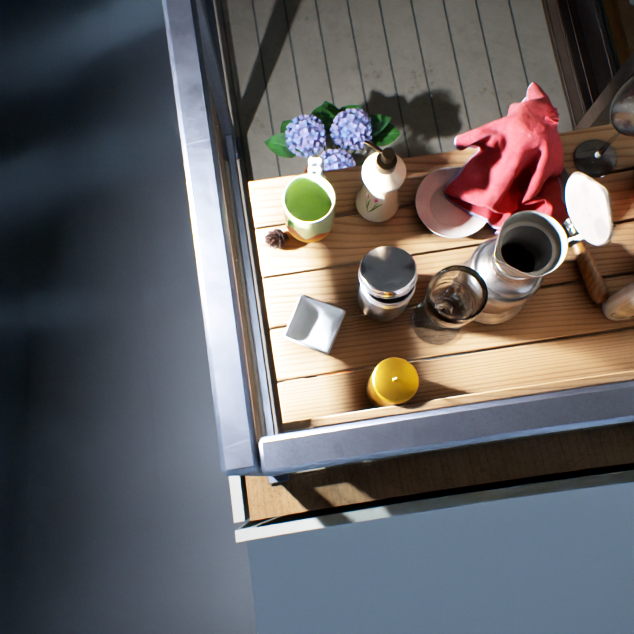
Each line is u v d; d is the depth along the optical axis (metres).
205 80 0.974
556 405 0.849
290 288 1.041
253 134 1.904
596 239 0.780
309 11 2.000
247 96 1.933
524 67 1.952
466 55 1.960
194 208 0.919
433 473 1.684
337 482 1.679
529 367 1.008
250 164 1.881
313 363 1.011
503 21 1.985
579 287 1.039
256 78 1.947
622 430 1.709
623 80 1.622
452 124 1.907
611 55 1.850
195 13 1.000
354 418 0.891
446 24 1.985
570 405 0.849
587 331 1.021
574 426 0.847
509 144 0.943
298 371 1.008
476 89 1.933
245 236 1.709
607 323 1.024
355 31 1.983
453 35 1.976
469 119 1.911
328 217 0.962
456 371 1.007
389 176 0.940
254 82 1.944
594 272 1.016
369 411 0.893
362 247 1.058
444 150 1.887
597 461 1.690
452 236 1.042
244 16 1.997
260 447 0.841
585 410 0.848
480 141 1.013
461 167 1.071
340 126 1.538
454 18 1.990
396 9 1.999
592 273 1.016
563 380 0.904
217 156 0.946
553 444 1.701
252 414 0.855
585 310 1.029
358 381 1.004
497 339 1.019
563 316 1.027
